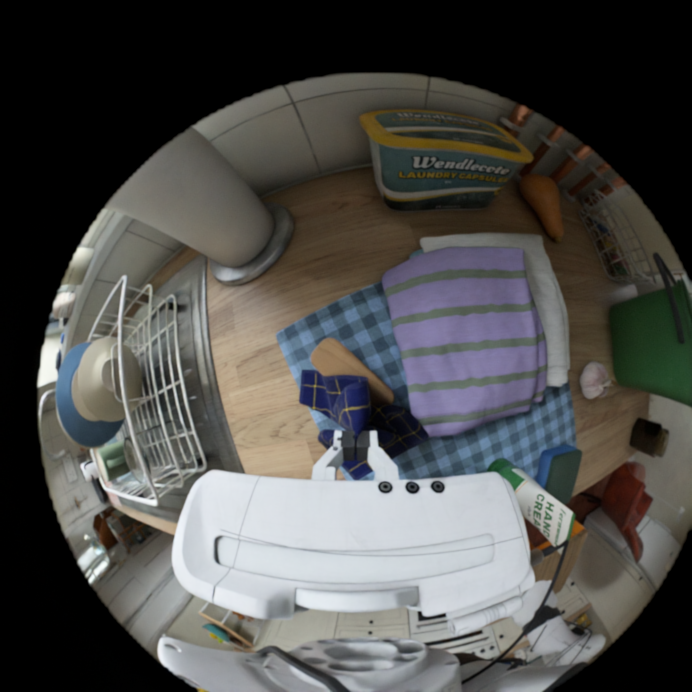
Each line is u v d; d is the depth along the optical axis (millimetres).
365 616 1107
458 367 188
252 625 915
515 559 70
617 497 700
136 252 122
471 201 159
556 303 158
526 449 230
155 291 207
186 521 65
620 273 149
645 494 611
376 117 62
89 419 114
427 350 192
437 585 65
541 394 199
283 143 93
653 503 578
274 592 54
